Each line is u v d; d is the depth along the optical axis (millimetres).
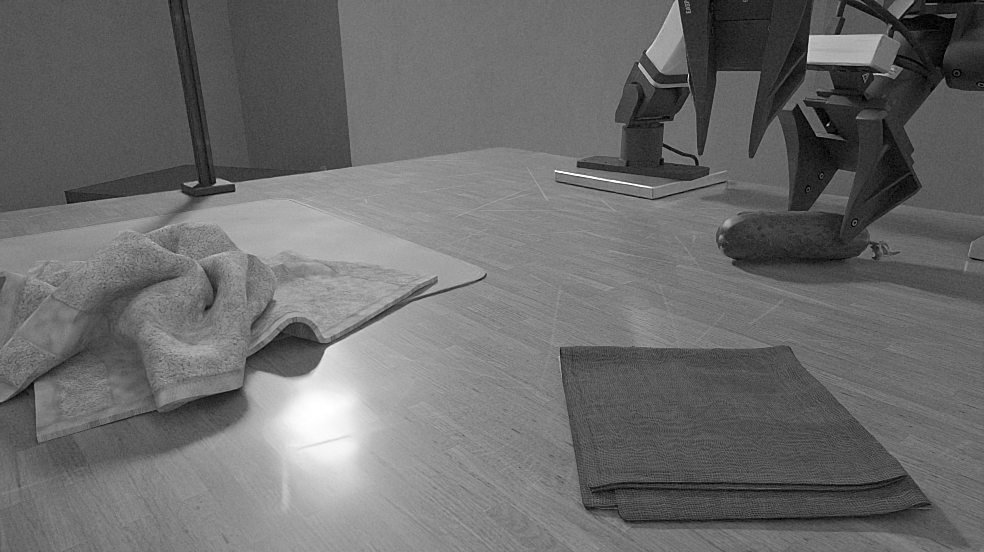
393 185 1046
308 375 443
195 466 349
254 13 2663
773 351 436
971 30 580
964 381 426
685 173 958
